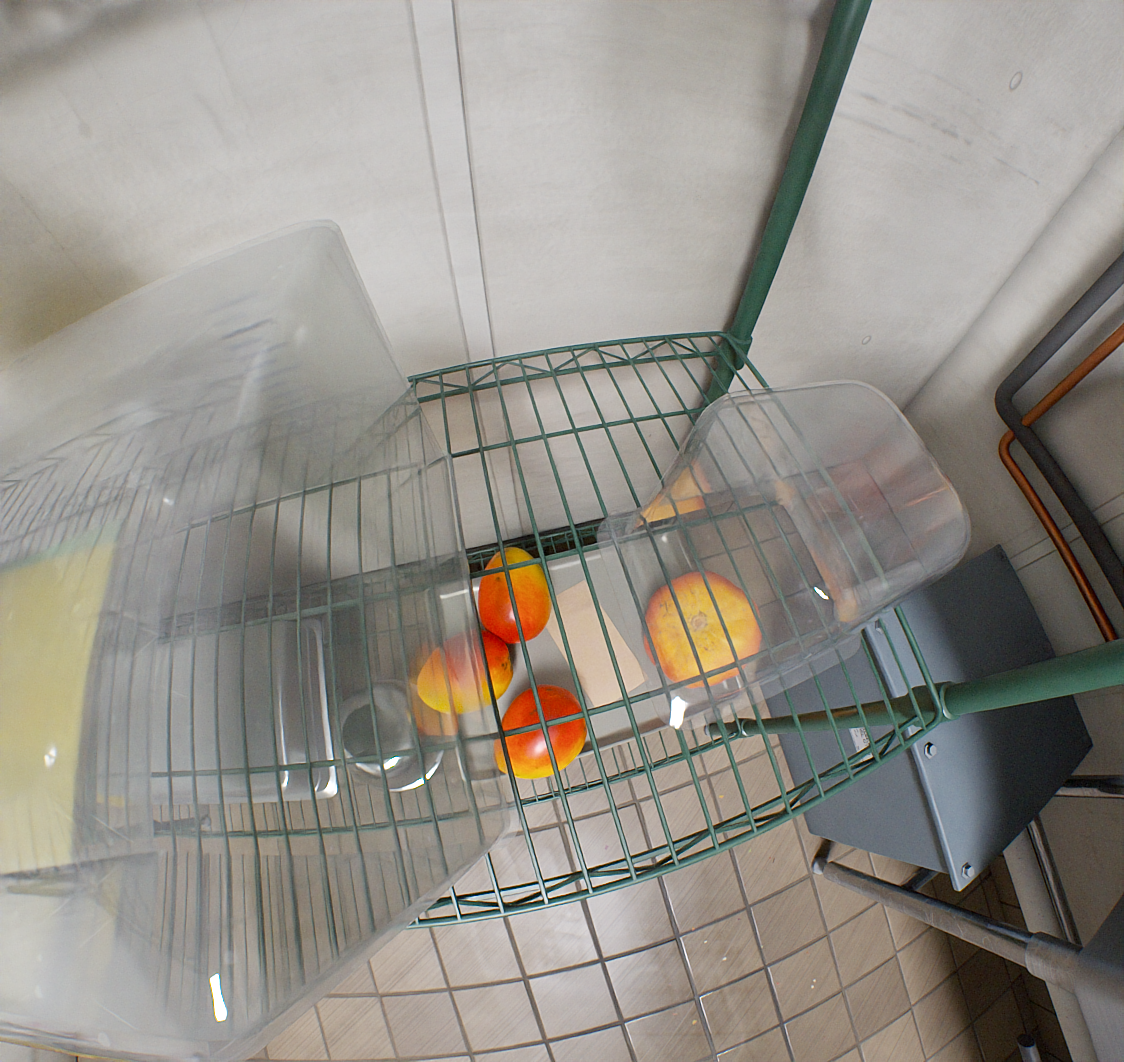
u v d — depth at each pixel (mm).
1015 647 442
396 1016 458
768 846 651
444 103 199
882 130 242
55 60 78
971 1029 364
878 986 458
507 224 300
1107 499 362
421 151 226
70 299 187
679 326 451
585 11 158
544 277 357
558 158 257
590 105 222
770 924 565
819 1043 411
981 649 445
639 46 184
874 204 321
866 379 632
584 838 673
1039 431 463
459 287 343
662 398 563
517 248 323
